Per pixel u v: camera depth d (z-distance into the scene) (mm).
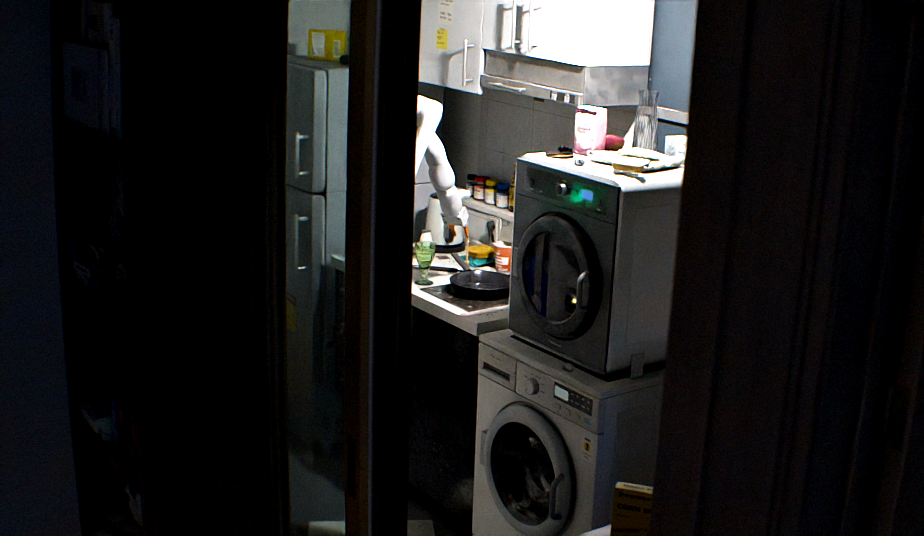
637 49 4056
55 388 3101
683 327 1667
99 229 3014
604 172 3481
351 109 2316
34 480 3131
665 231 3521
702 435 1666
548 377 3665
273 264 2895
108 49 2564
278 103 2769
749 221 1551
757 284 1558
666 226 3518
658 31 4063
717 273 1594
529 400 3769
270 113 2620
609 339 3518
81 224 2977
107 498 3246
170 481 2766
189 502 2815
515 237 3779
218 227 2663
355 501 2565
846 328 1506
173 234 2595
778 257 1507
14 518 3120
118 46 2497
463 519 4379
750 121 1520
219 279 2702
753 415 1585
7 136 2823
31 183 2900
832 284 1466
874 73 1396
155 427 2701
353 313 2436
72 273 2966
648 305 3566
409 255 2451
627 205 3393
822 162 1433
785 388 1535
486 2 4255
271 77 2591
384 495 2589
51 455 3146
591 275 3491
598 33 3925
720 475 1668
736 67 1506
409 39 2299
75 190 2940
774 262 1514
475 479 4080
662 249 3535
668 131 4110
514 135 4763
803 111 1436
